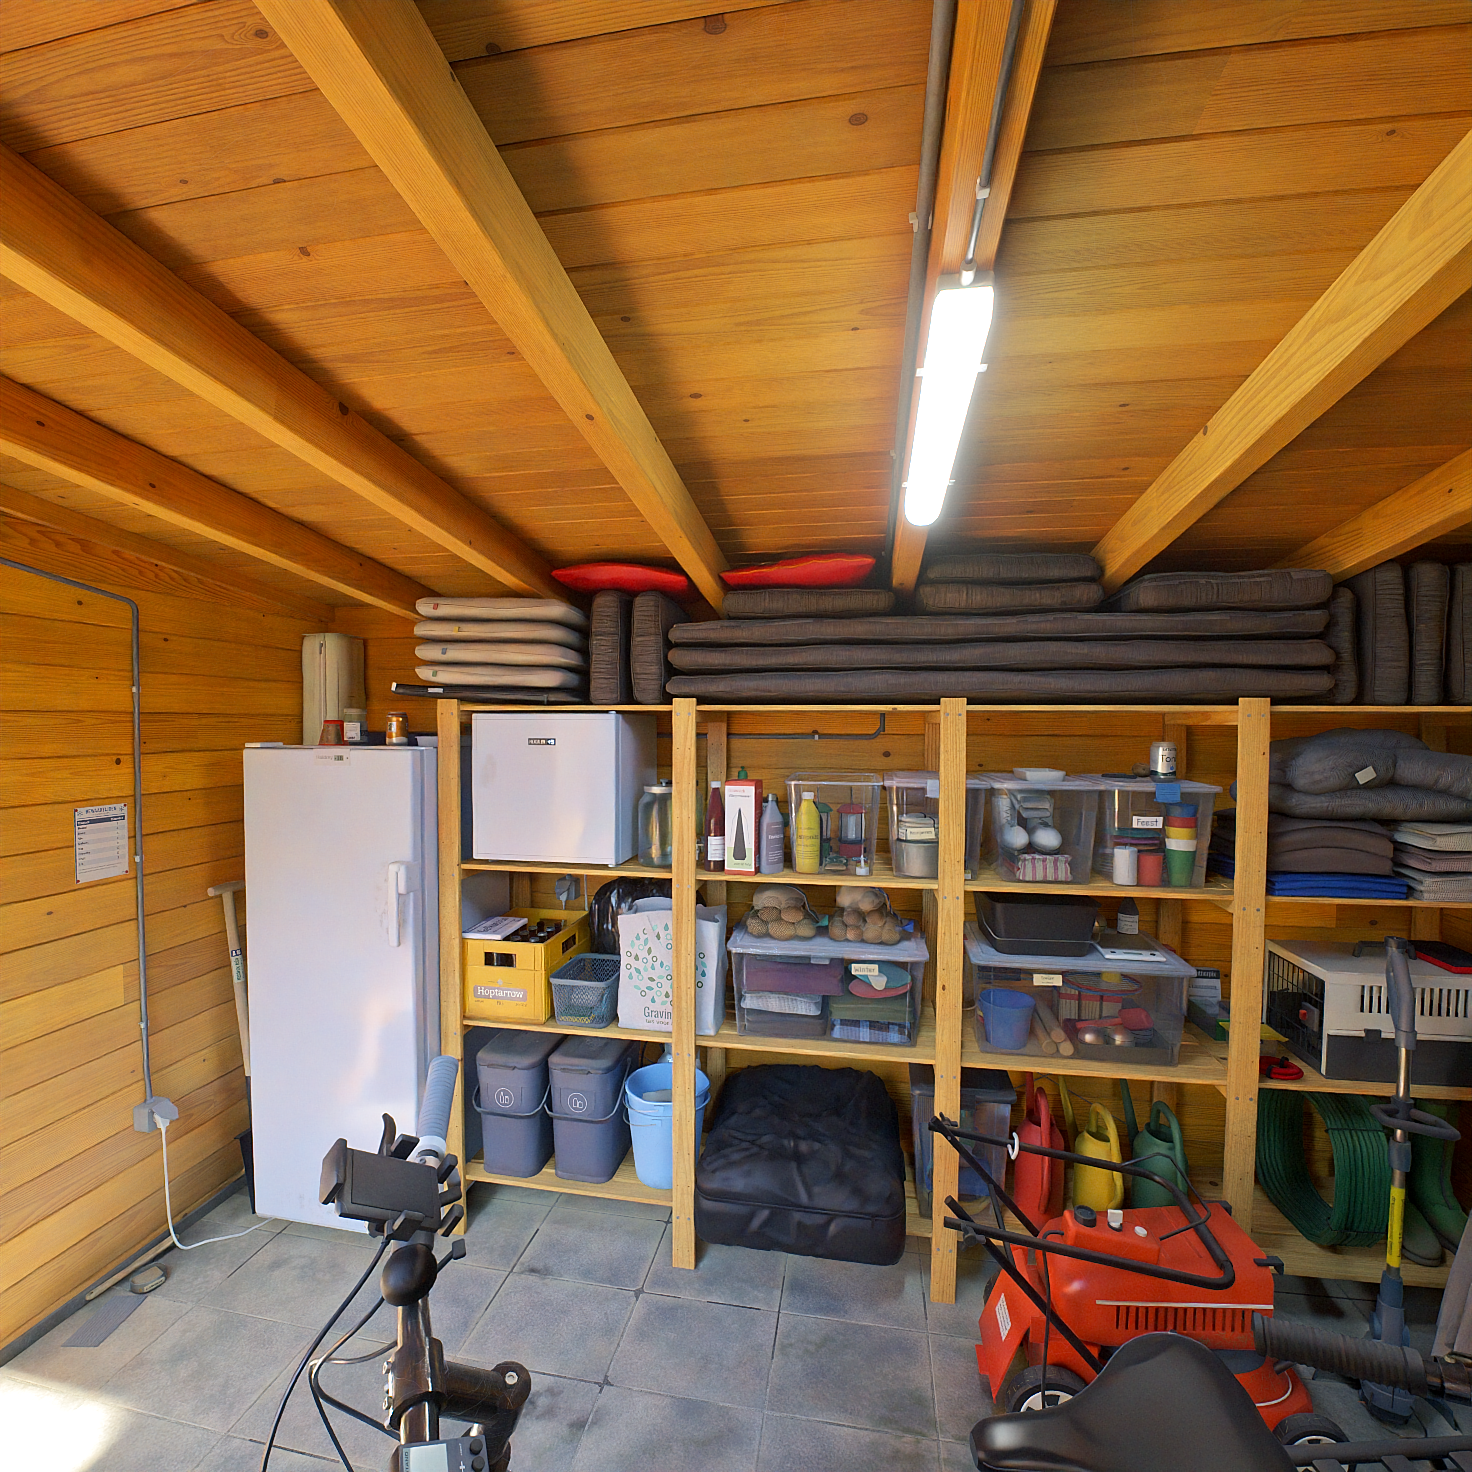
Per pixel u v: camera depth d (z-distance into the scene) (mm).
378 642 2811
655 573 2076
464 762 2365
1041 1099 2014
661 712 2564
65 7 640
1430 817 1809
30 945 1802
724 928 2246
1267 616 1774
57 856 1866
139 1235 2075
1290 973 2135
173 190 853
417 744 2428
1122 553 1772
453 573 2373
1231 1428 635
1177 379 1203
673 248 943
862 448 1474
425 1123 777
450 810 2197
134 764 2065
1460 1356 616
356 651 2734
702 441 1461
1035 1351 1657
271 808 2172
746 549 2088
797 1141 2078
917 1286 2034
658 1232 2256
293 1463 1507
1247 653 1761
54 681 1856
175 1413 1610
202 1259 2098
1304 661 1736
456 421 1399
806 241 929
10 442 1260
